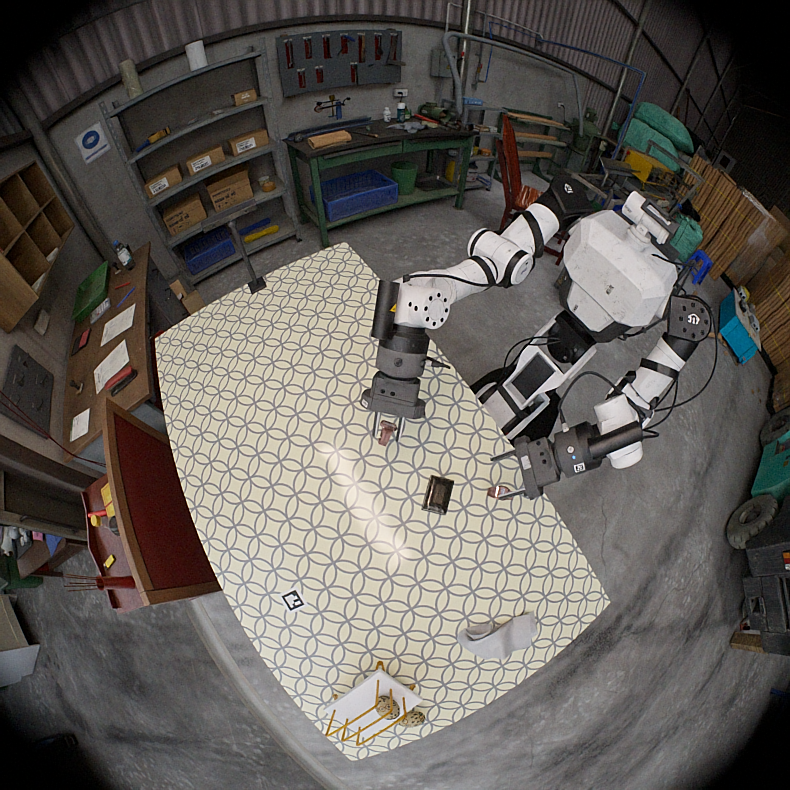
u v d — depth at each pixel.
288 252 2.172
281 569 0.593
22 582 0.672
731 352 1.974
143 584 0.431
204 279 2.079
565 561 0.596
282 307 0.903
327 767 0.704
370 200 2.043
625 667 0.900
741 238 1.736
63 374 0.840
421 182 2.381
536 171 3.098
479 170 2.896
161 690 0.802
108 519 0.709
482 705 0.438
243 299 0.924
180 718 0.724
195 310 1.772
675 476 1.419
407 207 2.467
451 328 1.847
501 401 0.958
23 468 0.453
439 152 2.318
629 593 1.133
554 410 1.439
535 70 1.611
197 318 0.895
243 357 0.824
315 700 0.446
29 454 0.495
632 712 0.695
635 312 0.494
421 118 1.692
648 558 1.210
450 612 0.558
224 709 0.836
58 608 0.843
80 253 1.094
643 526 1.302
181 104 0.945
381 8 0.808
